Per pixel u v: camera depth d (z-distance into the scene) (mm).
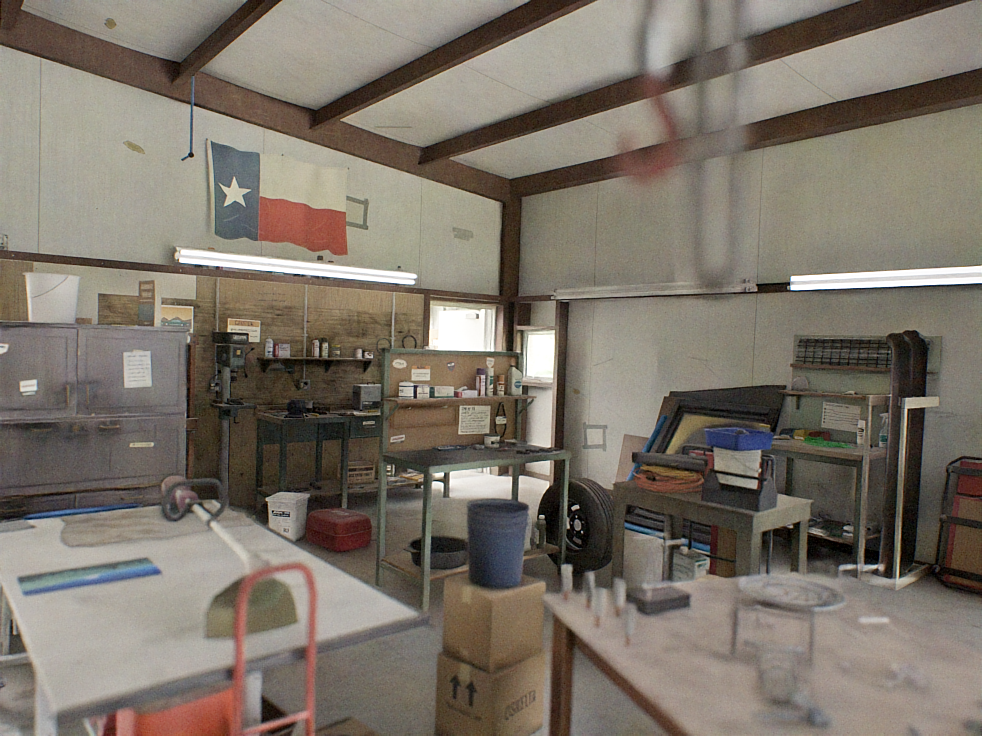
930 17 4362
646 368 7375
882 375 5554
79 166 5852
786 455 5570
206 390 6393
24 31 5481
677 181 7087
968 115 5168
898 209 5516
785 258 6229
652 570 5177
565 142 7148
